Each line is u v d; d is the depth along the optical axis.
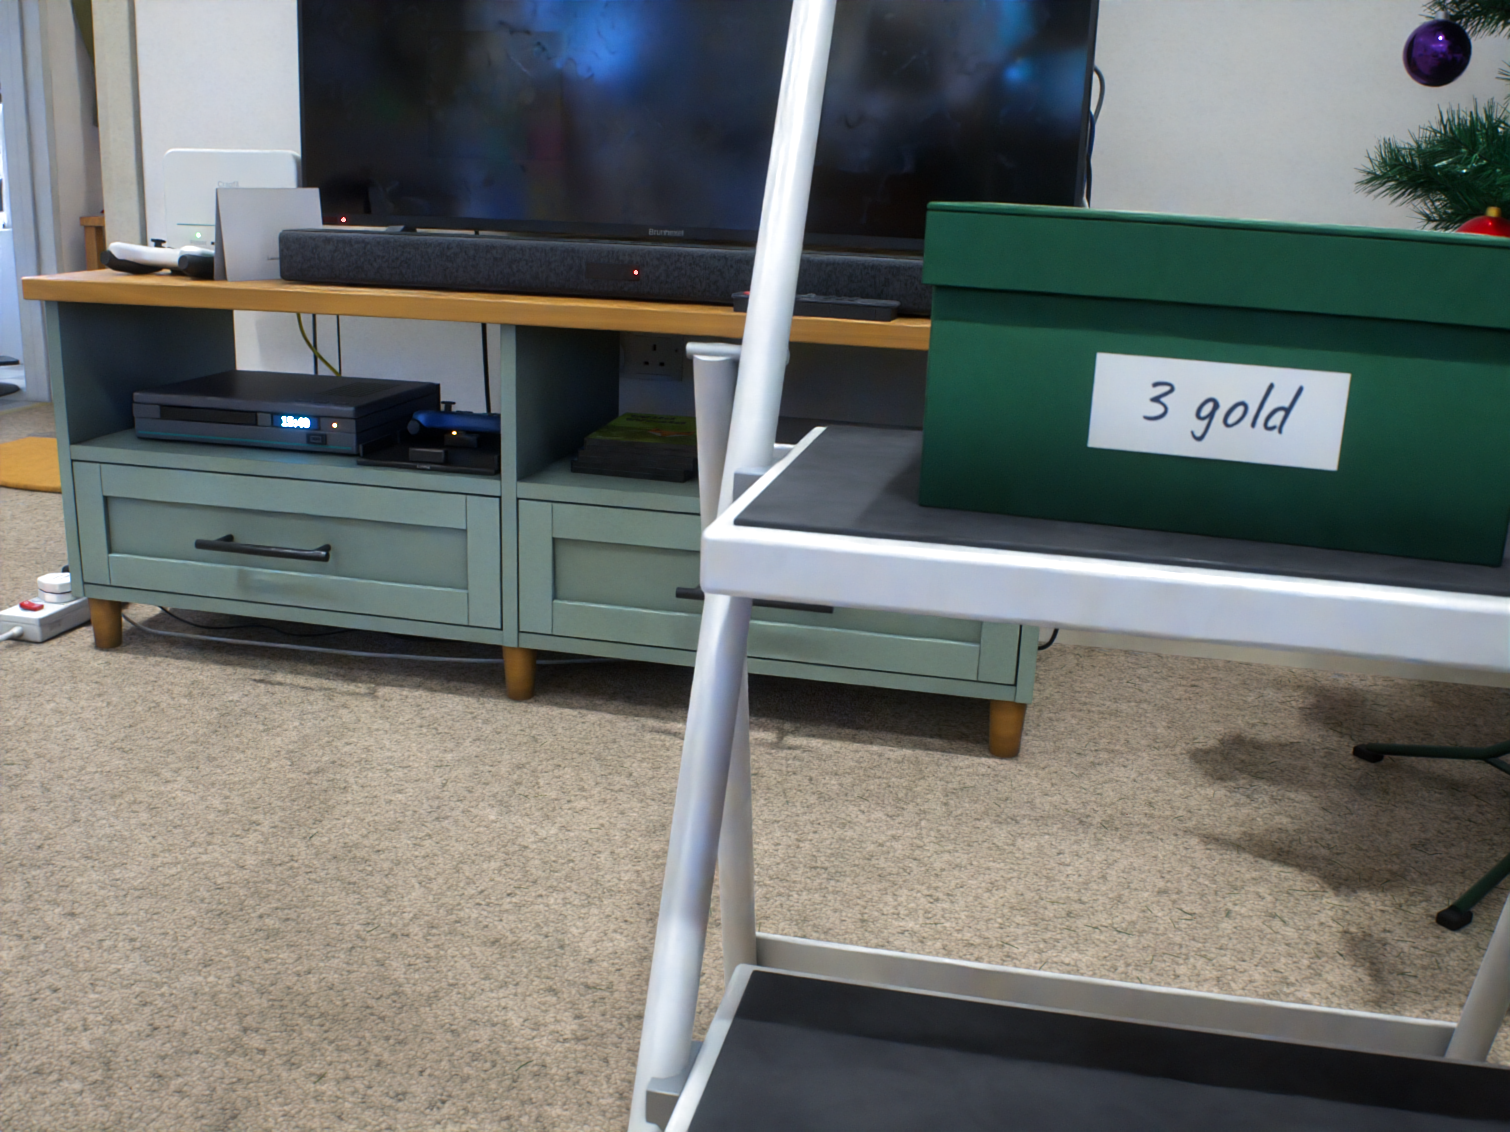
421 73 1.668
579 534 1.526
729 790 0.799
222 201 1.550
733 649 0.617
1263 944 1.145
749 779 0.803
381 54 1.672
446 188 1.701
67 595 1.773
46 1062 0.919
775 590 0.506
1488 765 1.536
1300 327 0.488
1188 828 1.356
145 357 1.758
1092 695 1.710
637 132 1.635
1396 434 0.488
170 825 1.268
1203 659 1.861
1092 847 1.310
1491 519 0.486
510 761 1.447
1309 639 0.471
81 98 3.343
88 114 3.376
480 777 1.405
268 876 1.186
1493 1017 0.773
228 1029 0.970
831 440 0.673
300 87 1.704
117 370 1.706
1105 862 1.281
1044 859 1.283
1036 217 0.499
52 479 2.562
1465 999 1.069
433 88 1.670
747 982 0.646
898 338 1.379
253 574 1.625
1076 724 1.614
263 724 1.509
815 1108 0.553
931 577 0.492
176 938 1.082
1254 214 1.720
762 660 1.524
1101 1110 0.557
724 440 0.679
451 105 1.671
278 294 1.501
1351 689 1.767
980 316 0.518
